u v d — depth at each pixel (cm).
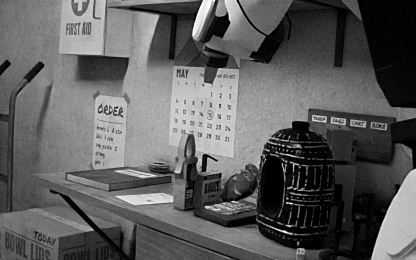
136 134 212.1
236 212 135.4
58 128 251.3
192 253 124.0
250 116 173.5
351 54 148.9
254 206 142.4
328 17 153.8
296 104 161.6
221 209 139.1
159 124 203.0
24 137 274.3
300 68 160.5
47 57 258.3
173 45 196.7
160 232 131.7
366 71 145.8
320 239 117.7
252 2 80.8
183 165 141.3
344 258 110.9
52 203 255.8
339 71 151.6
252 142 173.0
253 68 172.6
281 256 110.3
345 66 150.2
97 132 229.7
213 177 149.0
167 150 200.0
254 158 172.5
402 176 138.7
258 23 83.1
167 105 199.9
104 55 206.0
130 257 215.4
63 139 248.4
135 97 212.5
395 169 140.1
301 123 119.5
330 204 108.0
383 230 77.6
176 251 127.7
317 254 112.8
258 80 171.3
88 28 210.8
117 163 220.3
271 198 124.1
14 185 282.6
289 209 115.2
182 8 177.6
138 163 211.4
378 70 77.9
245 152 175.0
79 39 215.1
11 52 284.6
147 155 207.7
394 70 75.2
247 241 119.4
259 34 85.0
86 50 211.7
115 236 214.2
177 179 142.6
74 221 215.1
